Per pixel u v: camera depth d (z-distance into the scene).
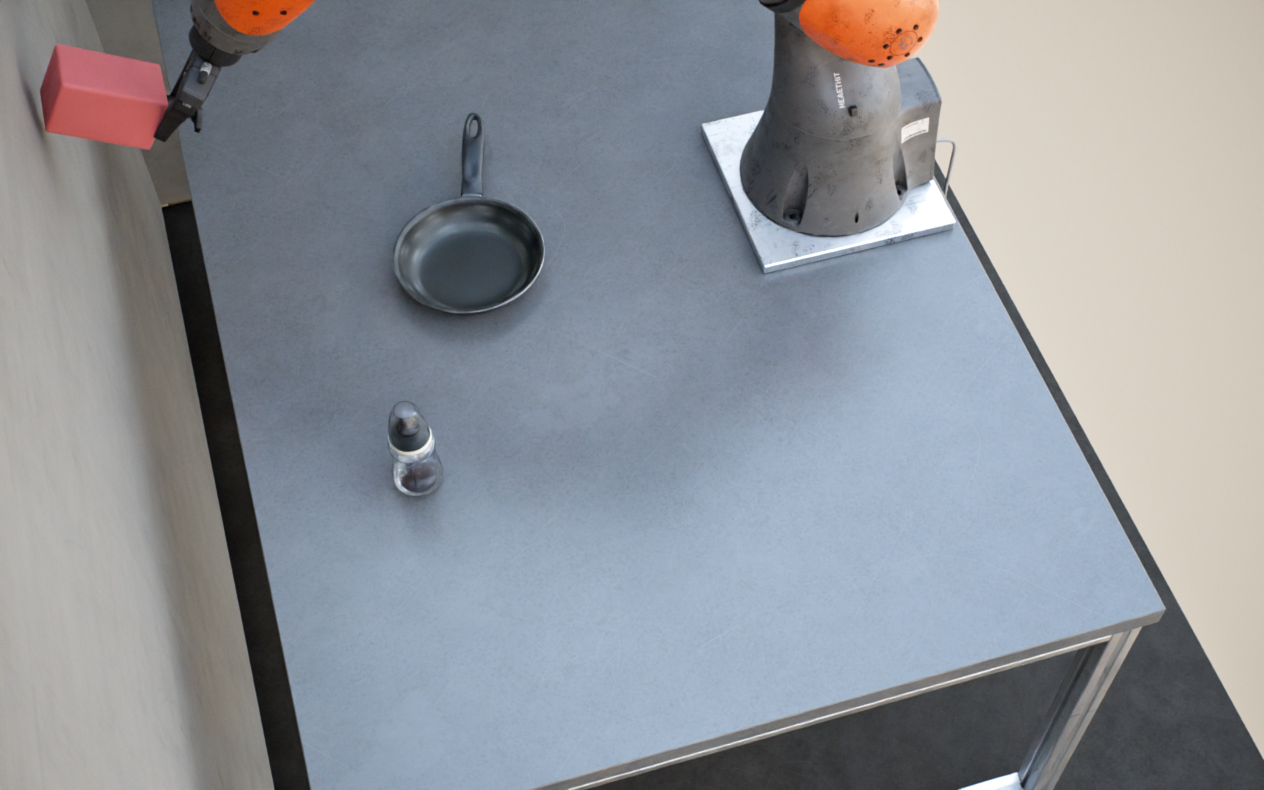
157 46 3.096
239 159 2.407
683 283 2.279
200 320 3.276
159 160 3.326
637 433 2.142
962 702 2.822
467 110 2.461
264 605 2.926
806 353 2.213
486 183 2.381
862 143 2.206
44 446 1.544
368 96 2.477
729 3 2.588
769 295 2.267
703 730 1.914
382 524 2.067
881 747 2.777
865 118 2.176
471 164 2.340
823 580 2.023
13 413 1.444
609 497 2.089
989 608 2.001
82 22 2.825
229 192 2.372
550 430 2.145
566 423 2.151
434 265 2.292
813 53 2.154
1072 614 1.997
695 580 2.023
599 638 1.980
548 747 1.903
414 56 2.524
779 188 2.284
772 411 2.161
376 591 2.015
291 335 2.230
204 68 1.926
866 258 2.303
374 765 1.891
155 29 3.063
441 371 2.197
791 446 2.131
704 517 2.072
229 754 2.280
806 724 1.989
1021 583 2.020
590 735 1.911
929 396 2.174
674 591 2.015
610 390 2.180
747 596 2.011
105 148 2.680
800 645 1.974
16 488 1.379
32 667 1.273
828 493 2.092
